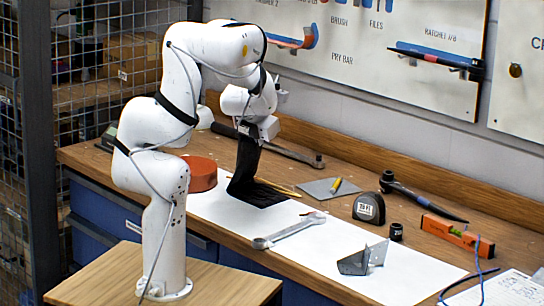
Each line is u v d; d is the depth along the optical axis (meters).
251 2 2.936
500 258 2.205
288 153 2.799
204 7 3.136
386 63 2.598
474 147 2.468
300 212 2.421
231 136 2.945
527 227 2.374
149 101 1.914
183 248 1.958
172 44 1.888
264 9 2.901
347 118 2.778
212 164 2.579
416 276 2.100
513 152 2.380
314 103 2.863
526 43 2.257
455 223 2.395
